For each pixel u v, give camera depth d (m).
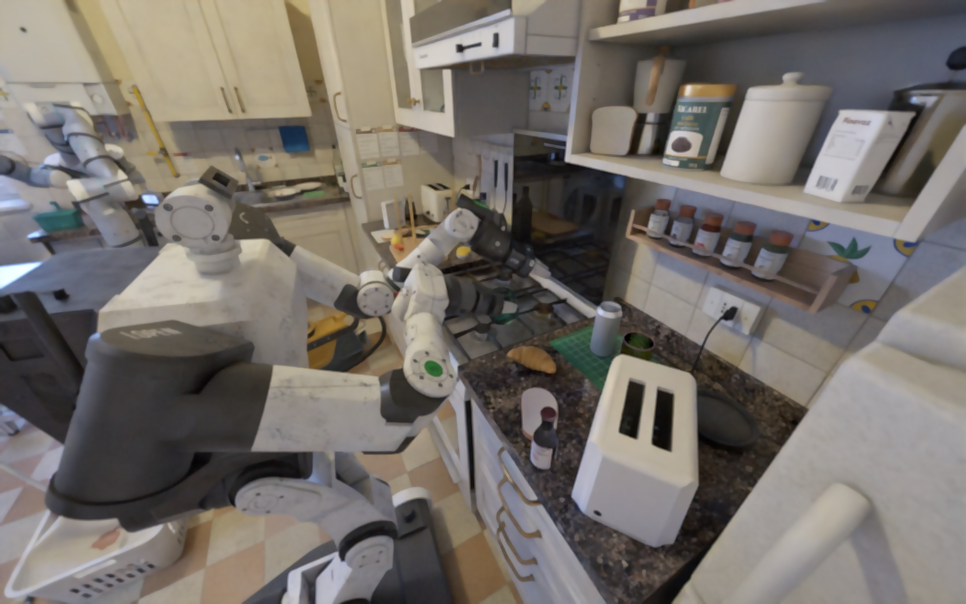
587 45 0.701
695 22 0.519
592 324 1.132
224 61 2.125
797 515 0.245
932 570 0.186
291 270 0.567
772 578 0.217
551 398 0.841
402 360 2.320
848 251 0.644
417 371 0.444
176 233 0.401
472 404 1.064
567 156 0.815
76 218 1.995
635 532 0.577
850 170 0.433
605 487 0.558
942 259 0.549
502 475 0.993
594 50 0.714
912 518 0.189
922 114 0.430
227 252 0.460
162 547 1.256
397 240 1.688
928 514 0.183
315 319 2.747
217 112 2.215
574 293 1.280
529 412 0.805
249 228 0.630
